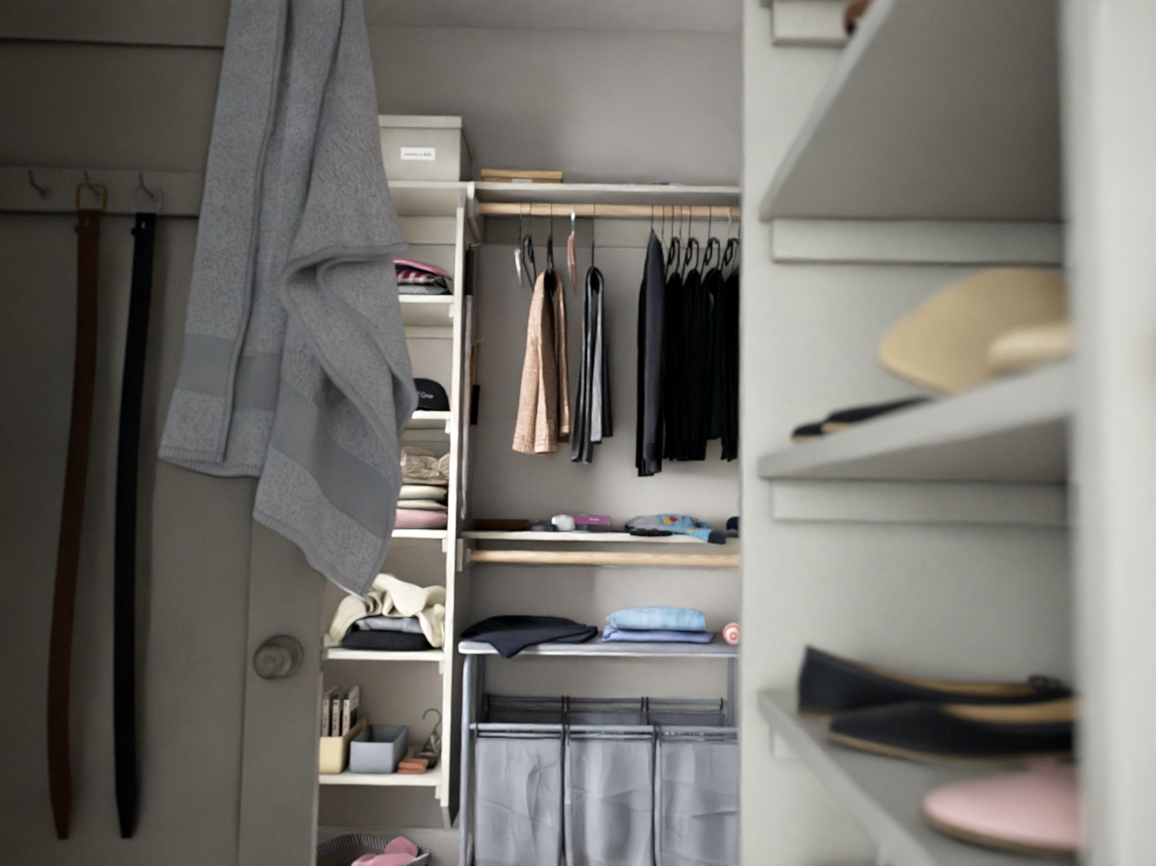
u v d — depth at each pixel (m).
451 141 2.869
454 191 2.879
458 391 2.708
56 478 1.563
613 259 3.131
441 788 2.625
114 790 1.531
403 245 1.586
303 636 1.553
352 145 1.530
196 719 1.545
